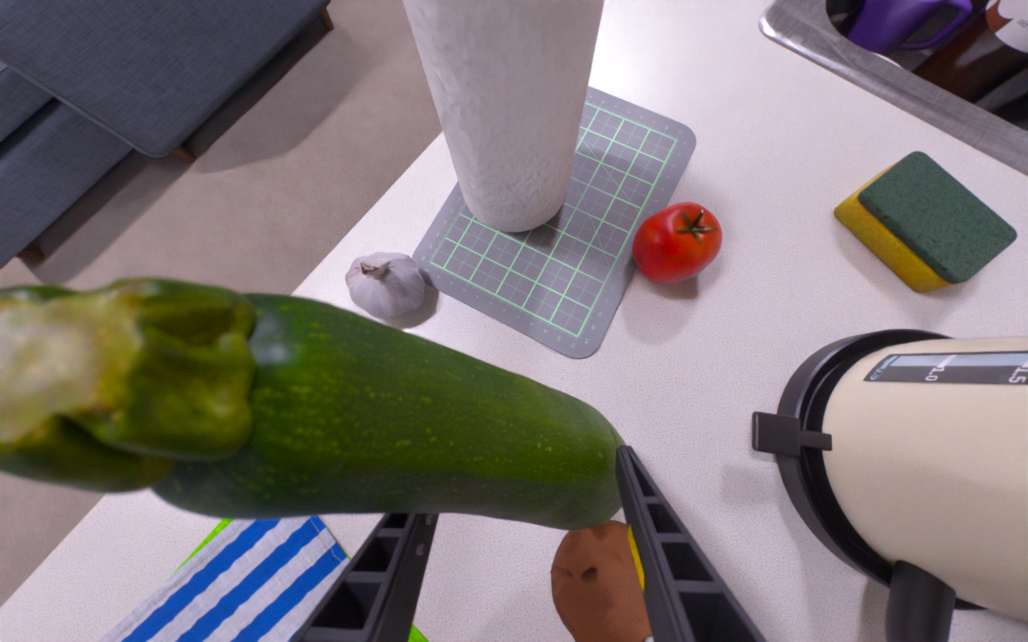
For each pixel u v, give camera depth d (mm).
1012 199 314
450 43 158
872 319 297
